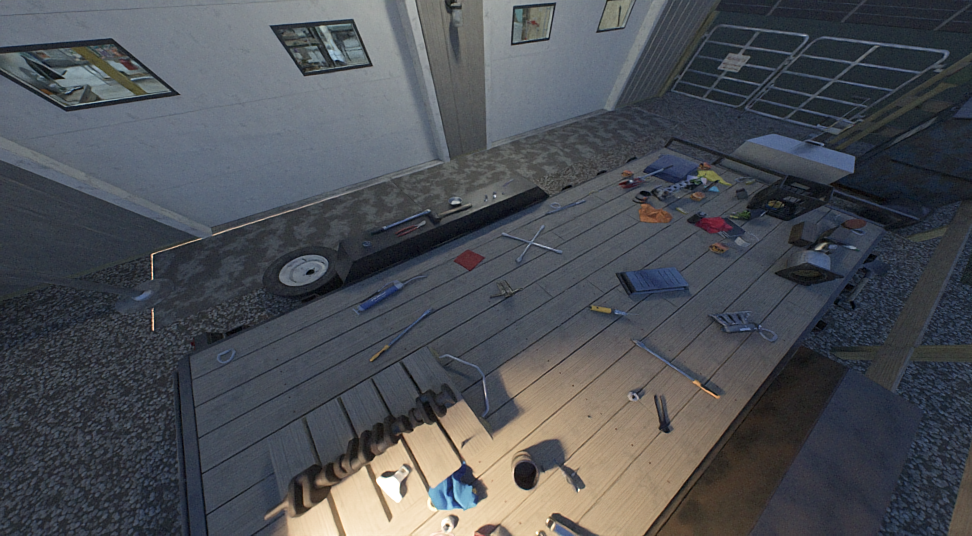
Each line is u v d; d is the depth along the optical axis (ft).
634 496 3.090
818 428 3.007
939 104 9.700
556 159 11.391
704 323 4.555
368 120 8.340
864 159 9.623
